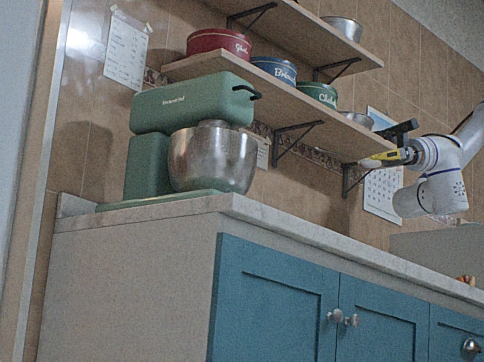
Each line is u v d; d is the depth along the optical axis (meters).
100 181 2.435
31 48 0.353
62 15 2.407
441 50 4.023
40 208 2.275
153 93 2.336
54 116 2.345
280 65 2.737
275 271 2.002
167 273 1.968
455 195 2.576
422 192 2.652
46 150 2.312
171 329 1.915
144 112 2.340
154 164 2.281
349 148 3.146
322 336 2.103
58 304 2.202
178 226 1.983
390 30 3.702
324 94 2.890
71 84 2.401
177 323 1.908
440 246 3.165
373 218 3.426
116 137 2.498
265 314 1.971
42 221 2.275
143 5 2.641
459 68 4.137
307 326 2.078
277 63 2.735
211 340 1.832
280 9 2.836
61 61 2.385
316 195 3.167
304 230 2.063
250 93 2.241
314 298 2.111
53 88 2.354
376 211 3.438
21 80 0.347
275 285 2.009
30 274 2.227
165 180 2.298
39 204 2.275
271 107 2.838
